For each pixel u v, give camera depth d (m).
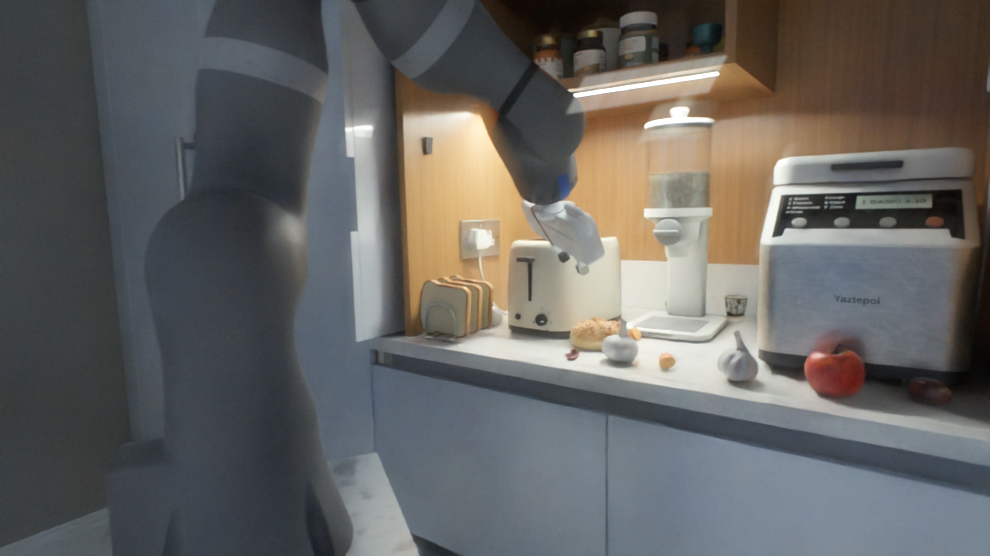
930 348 0.742
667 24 1.327
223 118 0.604
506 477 1.008
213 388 0.582
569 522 0.939
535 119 0.751
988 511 0.613
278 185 0.672
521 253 1.140
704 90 1.150
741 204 1.274
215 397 0.586
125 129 1.762
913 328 0.750
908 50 1.070
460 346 1.069
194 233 0.563
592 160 1.478
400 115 1.108
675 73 0.997
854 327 0.787
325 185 1.216
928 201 0.782
